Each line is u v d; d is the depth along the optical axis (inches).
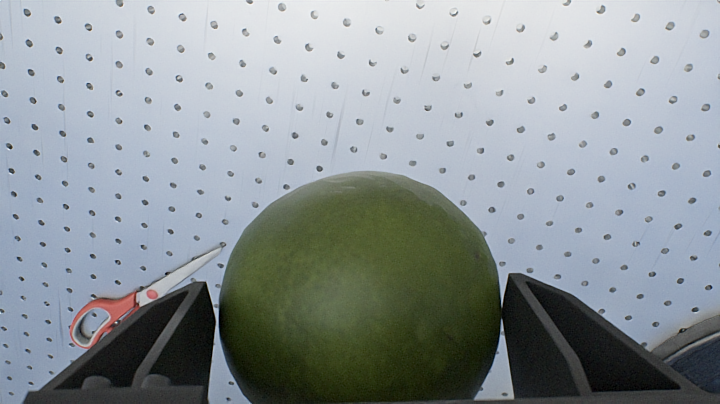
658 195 18.47
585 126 17.68
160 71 18.42
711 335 19.73
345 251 4.62
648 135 17.59
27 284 23.12
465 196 19.20
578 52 16.73
